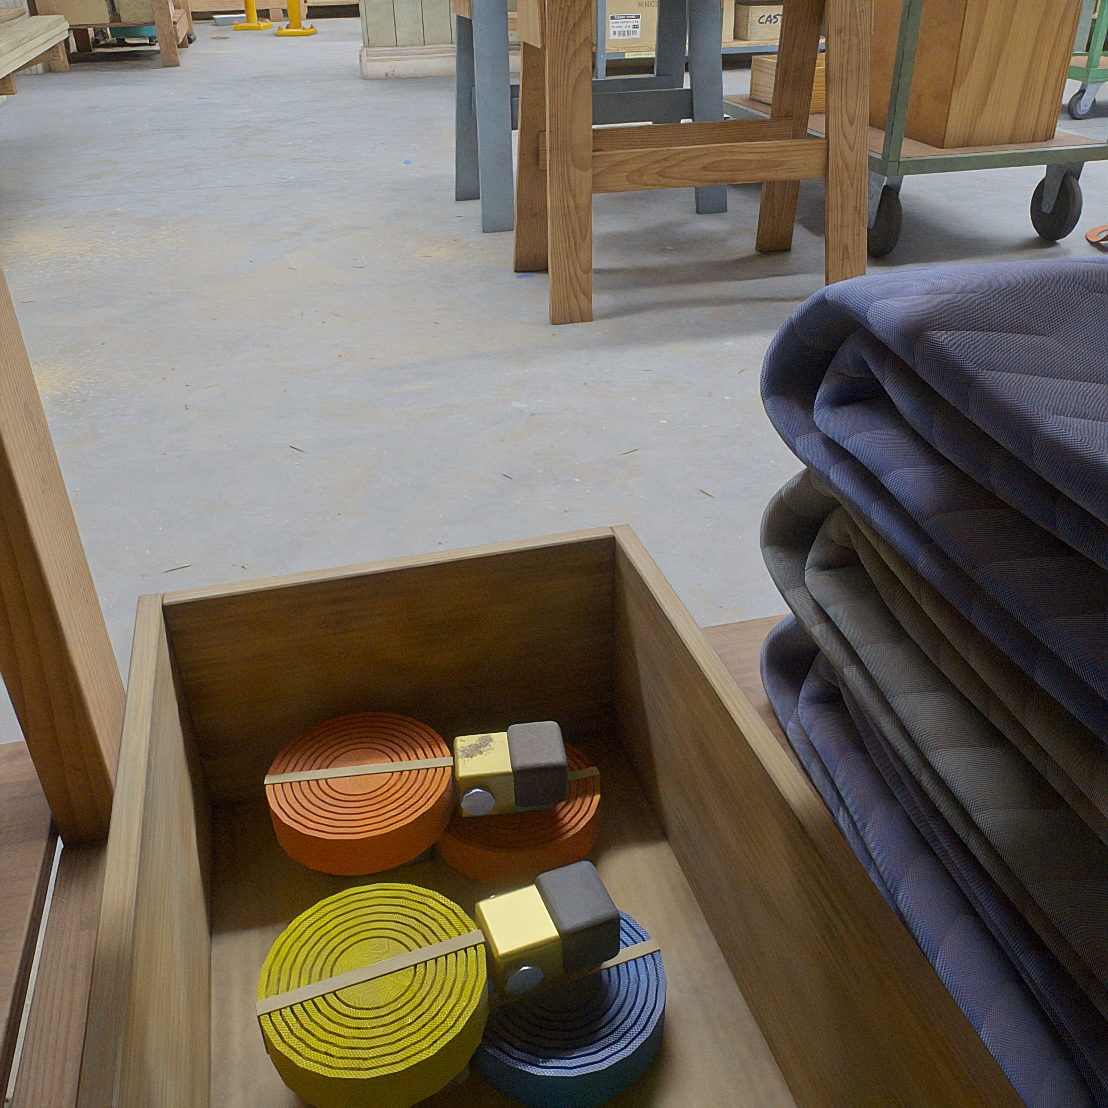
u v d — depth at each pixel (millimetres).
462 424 1582
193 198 2934
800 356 554
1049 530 395
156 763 459
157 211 2807
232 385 1733
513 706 637
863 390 517
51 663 565
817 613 580
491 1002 468
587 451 1494
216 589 552
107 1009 338
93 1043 327
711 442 1512
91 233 2616
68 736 590
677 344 1862
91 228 2660
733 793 472
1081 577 383
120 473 1460
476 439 1535
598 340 1887
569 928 452
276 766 553
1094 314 448
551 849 549
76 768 602
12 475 510
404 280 2225
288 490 1407
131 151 3571
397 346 1878
